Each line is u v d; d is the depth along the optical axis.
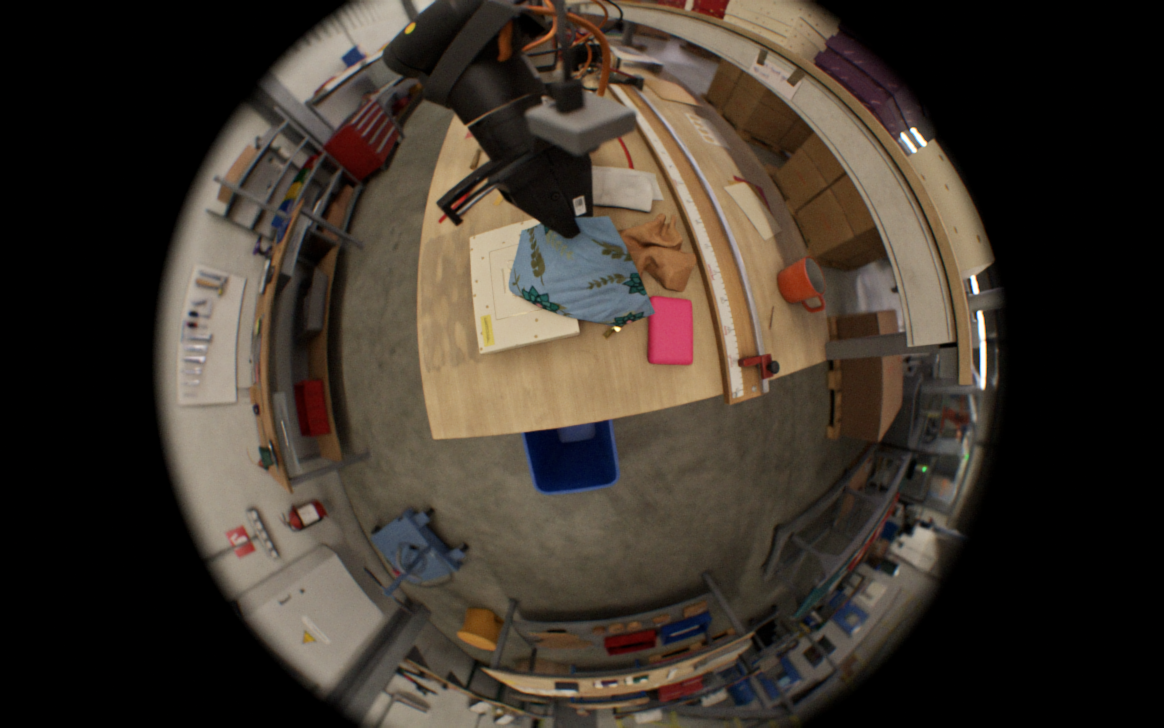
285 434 0.469
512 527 1.245
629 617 0.972
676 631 0.845
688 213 0.368
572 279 0.261
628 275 0.244
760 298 0.383
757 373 0.358
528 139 0.096
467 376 0.378
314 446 1.024
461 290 0.383
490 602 1.209
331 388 1.273
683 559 1.231
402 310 1.292
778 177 1.163
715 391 0.377
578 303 0.291
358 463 1.252
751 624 1.027
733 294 0.363
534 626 0.962
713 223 0.368
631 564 1.232
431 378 0.378
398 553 0.737
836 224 0.788
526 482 1.257
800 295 0.330
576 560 1.235
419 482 1.253
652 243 0.347
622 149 0.395
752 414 1.267
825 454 1.249
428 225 0.389
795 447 1.256
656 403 0.377
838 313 1.293
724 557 1.226
